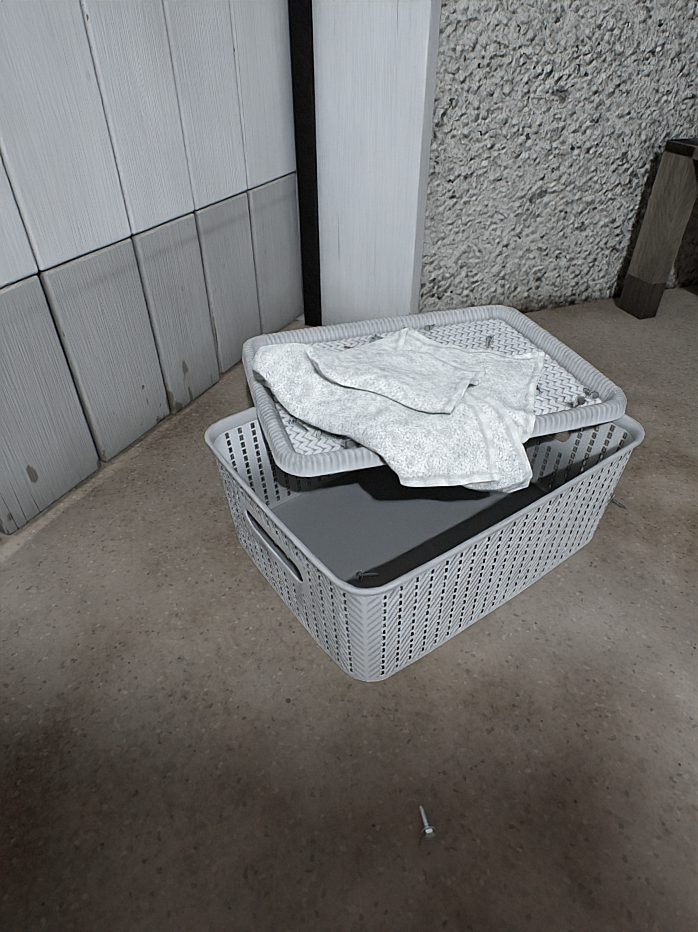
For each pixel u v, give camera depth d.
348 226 0.983
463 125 0.905
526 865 0.413
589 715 0.500
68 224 0.607
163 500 0.722
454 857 0.417
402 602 0.460
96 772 0.465
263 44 0.804
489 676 0.530
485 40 0.844
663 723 0.494
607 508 0.707
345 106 0.878
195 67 0.705
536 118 0.938
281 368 0.584
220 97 0.757
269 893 0.400
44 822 0.436
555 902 0.396
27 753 0.477
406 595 0.458
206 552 0.653
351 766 0.467
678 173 0.990
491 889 0.402
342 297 1.065
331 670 0.535
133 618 0.582
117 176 0.646
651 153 1.047
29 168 0.554
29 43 0.523
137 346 0.743
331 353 0.609
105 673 0.534
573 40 0.884
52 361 0.635
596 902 0.396
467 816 0.438
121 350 0.721
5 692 0.519
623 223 1.117
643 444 0.811
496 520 0.686
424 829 0.423
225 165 0.801
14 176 0.543
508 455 0.546
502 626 0.573
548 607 0.591
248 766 0.468
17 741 0.485
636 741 0.482
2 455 0.610
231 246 0.861
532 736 0.486
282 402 0.585
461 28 0.825
